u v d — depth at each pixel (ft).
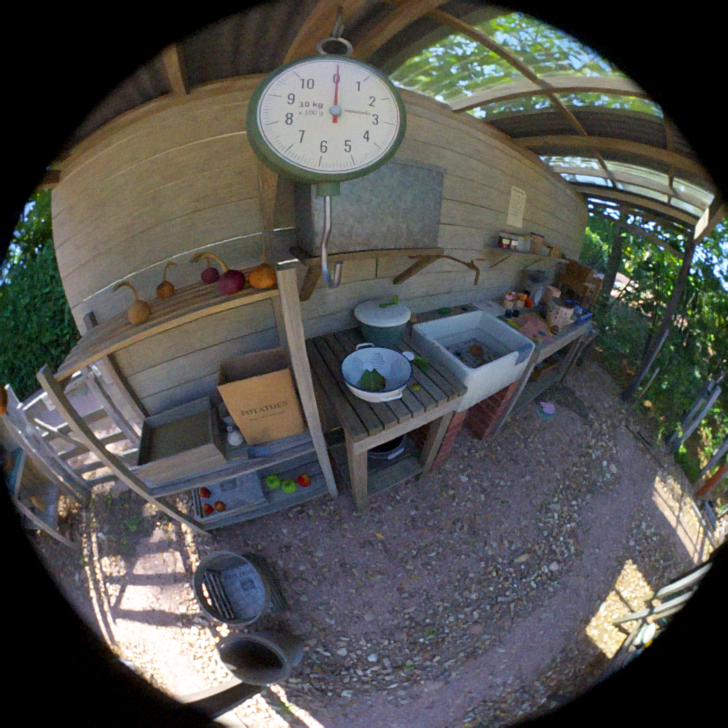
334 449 4.681
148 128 0.753
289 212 2.536
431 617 2.581
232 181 1.916
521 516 3.979
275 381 2.607
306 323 3.657
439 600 2.842
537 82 0.881
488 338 4.861
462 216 3.748
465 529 3.933
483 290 5.246
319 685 1.309
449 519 4.144
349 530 3.957
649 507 3.021
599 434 5.568
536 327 4.267
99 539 1.967
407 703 0.985
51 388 0.731
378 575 3.249
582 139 1.766
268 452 3.020
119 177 0.936
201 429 2.892
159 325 1.454
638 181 1.840
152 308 1.764
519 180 3.681
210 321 2.826
